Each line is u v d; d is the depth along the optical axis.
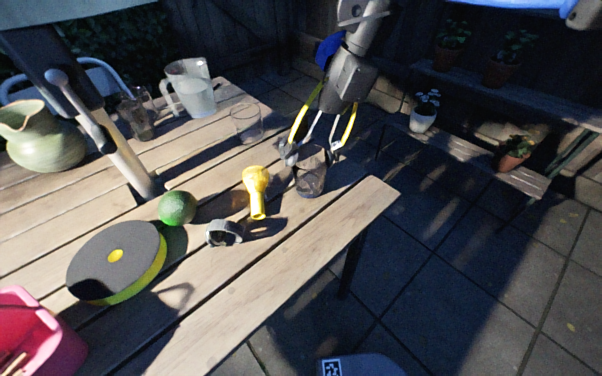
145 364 0.345
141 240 0.446
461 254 1.211
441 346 0.956
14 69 1.272
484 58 1.401
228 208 0.529
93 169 0.625
